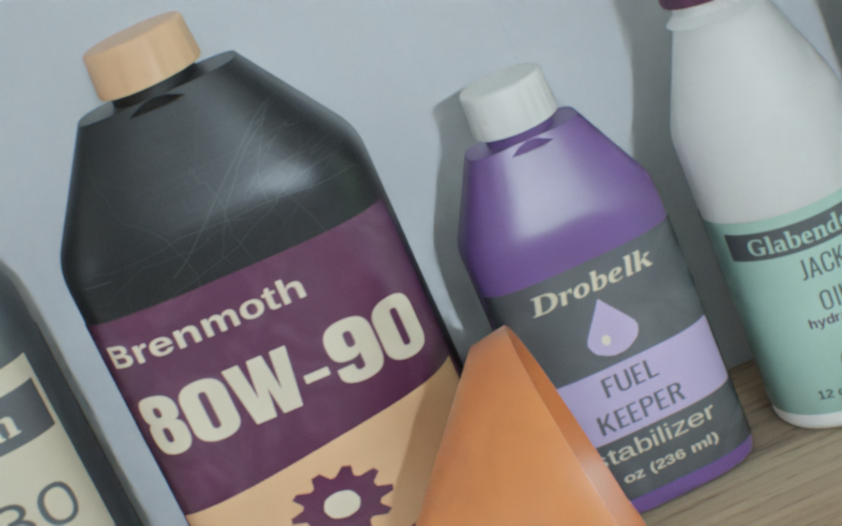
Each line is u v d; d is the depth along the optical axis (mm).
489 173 588
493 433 484
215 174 558
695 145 595
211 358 571
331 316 571
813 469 602
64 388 603
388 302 574
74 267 567
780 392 627
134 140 559
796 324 605
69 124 652
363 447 585
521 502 476
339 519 592
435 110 663
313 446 583
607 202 589
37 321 673
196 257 561
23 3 637
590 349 600
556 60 660
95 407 685
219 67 560
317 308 569
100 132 561
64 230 572
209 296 565
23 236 663
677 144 606
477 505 490
